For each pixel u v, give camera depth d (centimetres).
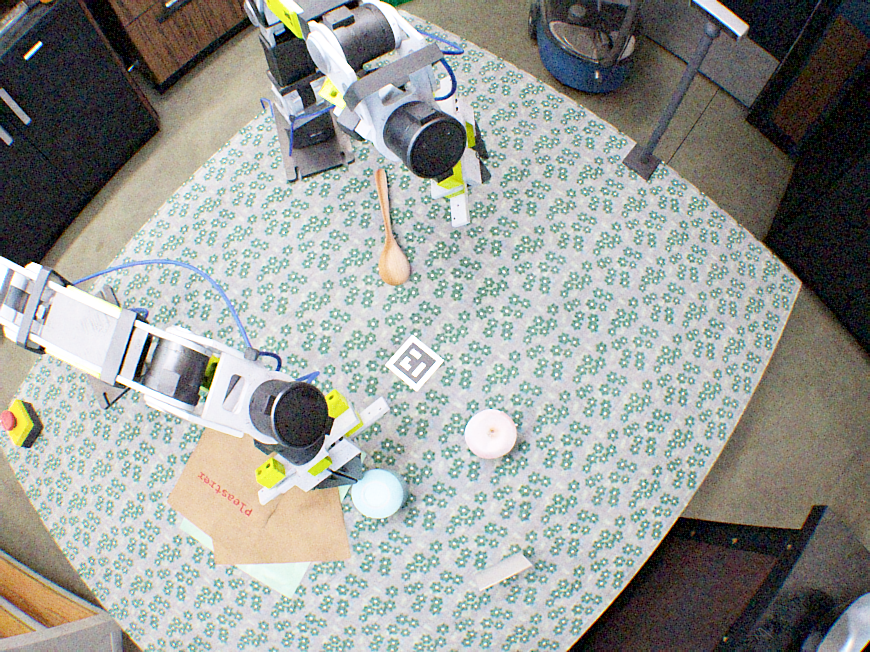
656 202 84.9
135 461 72.4
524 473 71.3
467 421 74.0
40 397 75.9
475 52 97.2
